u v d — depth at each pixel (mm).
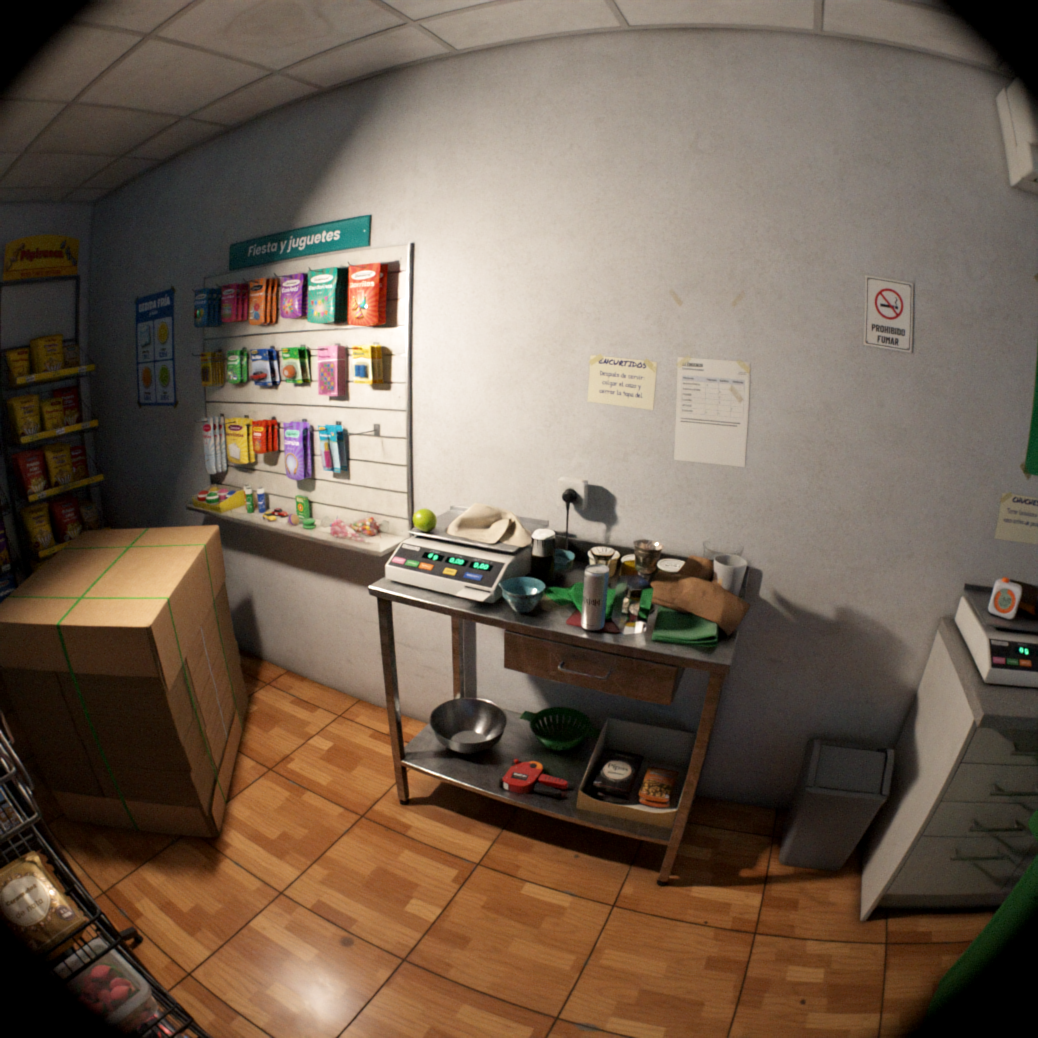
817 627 1635
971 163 1078
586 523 1873
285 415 2270
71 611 1377
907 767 1396
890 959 1057
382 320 1928
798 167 1328
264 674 2646
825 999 995
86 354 2766
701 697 1851
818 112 1245
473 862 1658
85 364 2788
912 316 1305
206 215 2256
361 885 1516
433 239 1841
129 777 1469
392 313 1953
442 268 1856
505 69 1575
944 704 1245
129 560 1782
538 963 1268
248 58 1435
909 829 1189
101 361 2893
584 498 1790
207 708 1790
